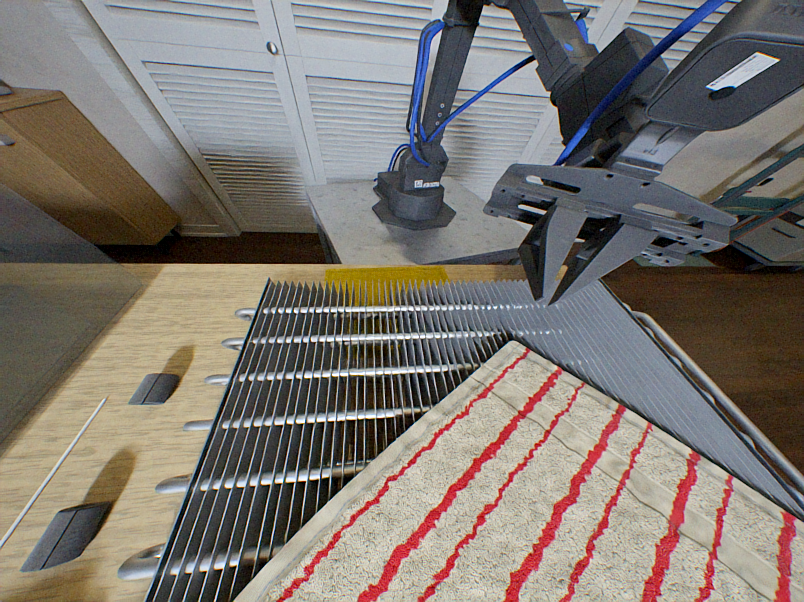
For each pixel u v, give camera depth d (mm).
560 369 192
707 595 117
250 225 1513
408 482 137
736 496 145
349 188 699
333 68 874
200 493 135
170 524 151
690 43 888
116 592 132
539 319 239
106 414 189
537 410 170
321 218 577
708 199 1528
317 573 112
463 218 629
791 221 1465
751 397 1036
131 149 1051
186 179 1173
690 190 1453
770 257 1545
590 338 220
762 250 1576
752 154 1264
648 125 140
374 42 823
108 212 1033
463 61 352
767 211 1404
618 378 196
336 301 261
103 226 1098
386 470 140
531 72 921
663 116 132
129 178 1096
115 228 1113
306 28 795
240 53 825
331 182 1295
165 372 214
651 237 140
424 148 467
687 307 1397
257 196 1334
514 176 179
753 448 166
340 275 315
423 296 251
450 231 581
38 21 719
